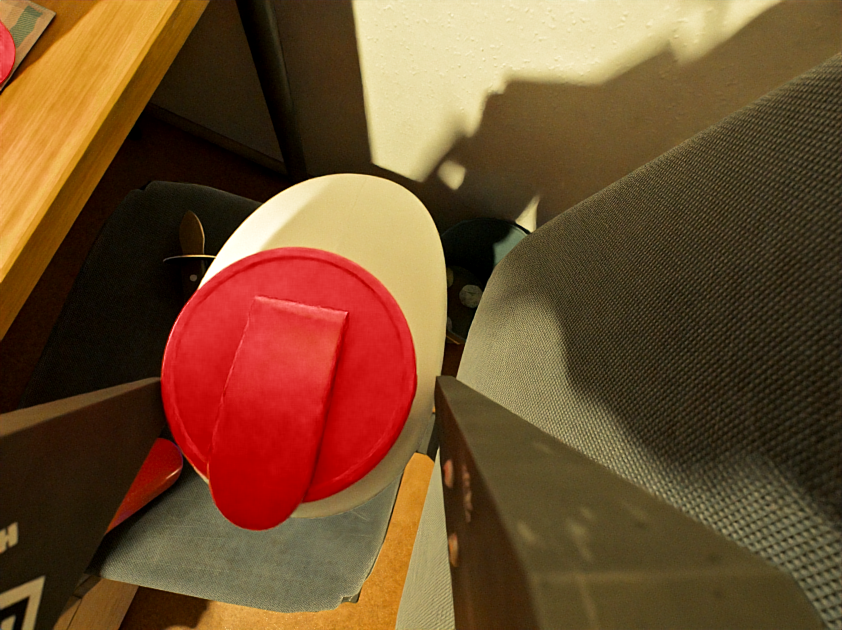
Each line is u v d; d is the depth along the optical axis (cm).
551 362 21.2
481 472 5.6
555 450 6.4
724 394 11.9
